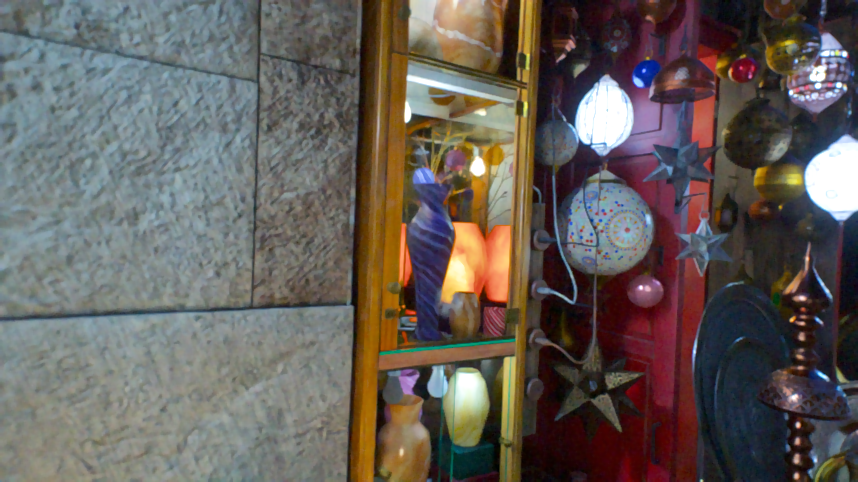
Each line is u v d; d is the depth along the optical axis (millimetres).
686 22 1813
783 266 2673
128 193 988
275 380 1134
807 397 1509
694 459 3064
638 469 1938
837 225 2483
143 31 996
